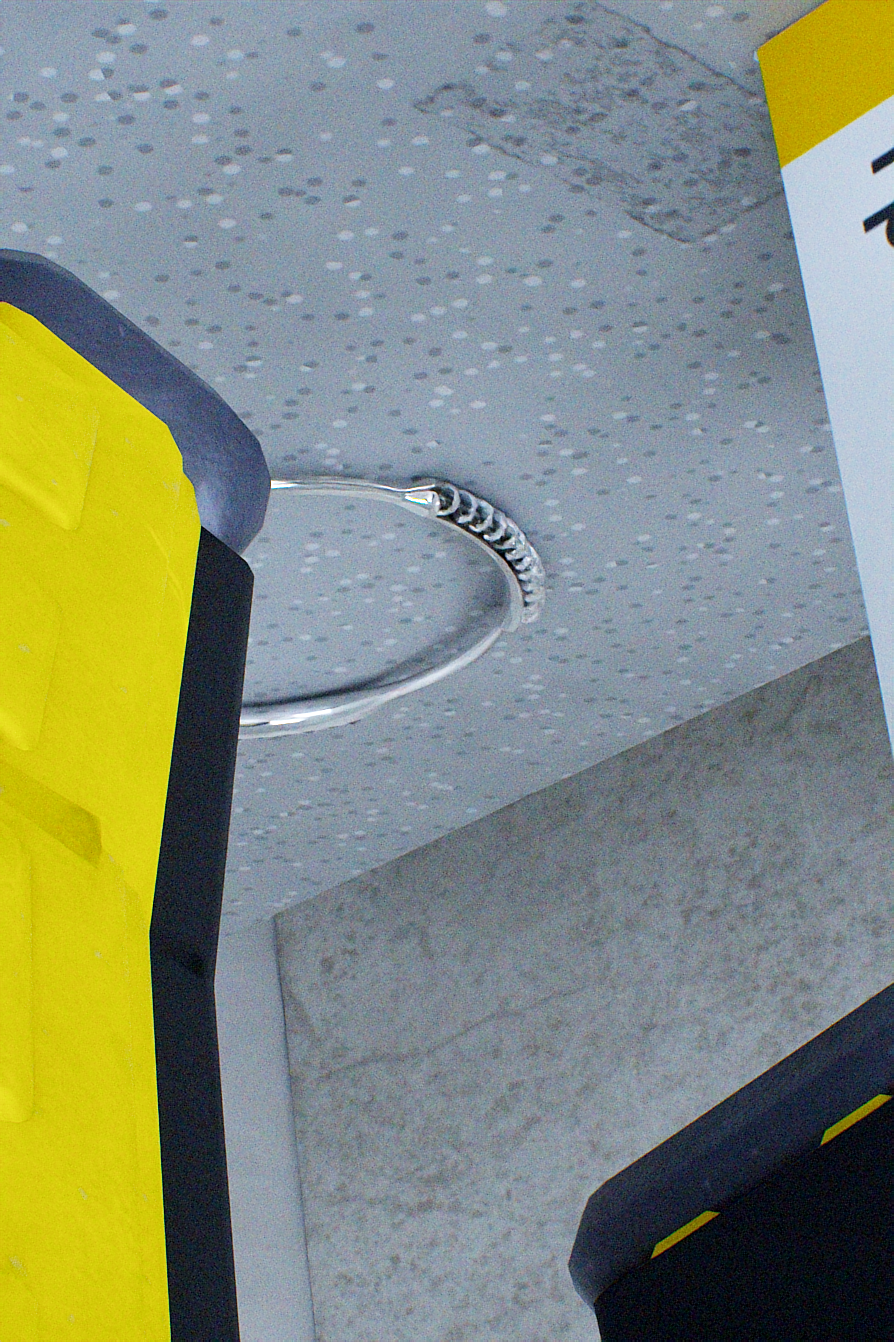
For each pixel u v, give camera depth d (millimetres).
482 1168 605
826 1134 121
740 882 574
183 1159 78
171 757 89
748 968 568
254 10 288
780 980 562
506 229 327
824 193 290
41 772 81
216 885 87
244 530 101
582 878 603
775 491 389
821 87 293
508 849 620
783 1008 560
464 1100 613
